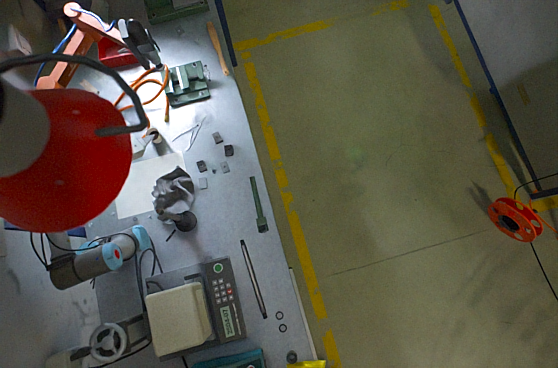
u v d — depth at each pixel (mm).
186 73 1456
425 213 2277
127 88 640
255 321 1303
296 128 2407
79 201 604
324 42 2537
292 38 2547
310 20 2575
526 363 2092
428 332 2130
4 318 928
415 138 2381
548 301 2160
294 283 1451
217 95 1490
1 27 1232
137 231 1183
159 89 1498
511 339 2117
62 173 563
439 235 2247
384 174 2333
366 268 2211
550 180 2098
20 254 1027
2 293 938
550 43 1882
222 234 1370
